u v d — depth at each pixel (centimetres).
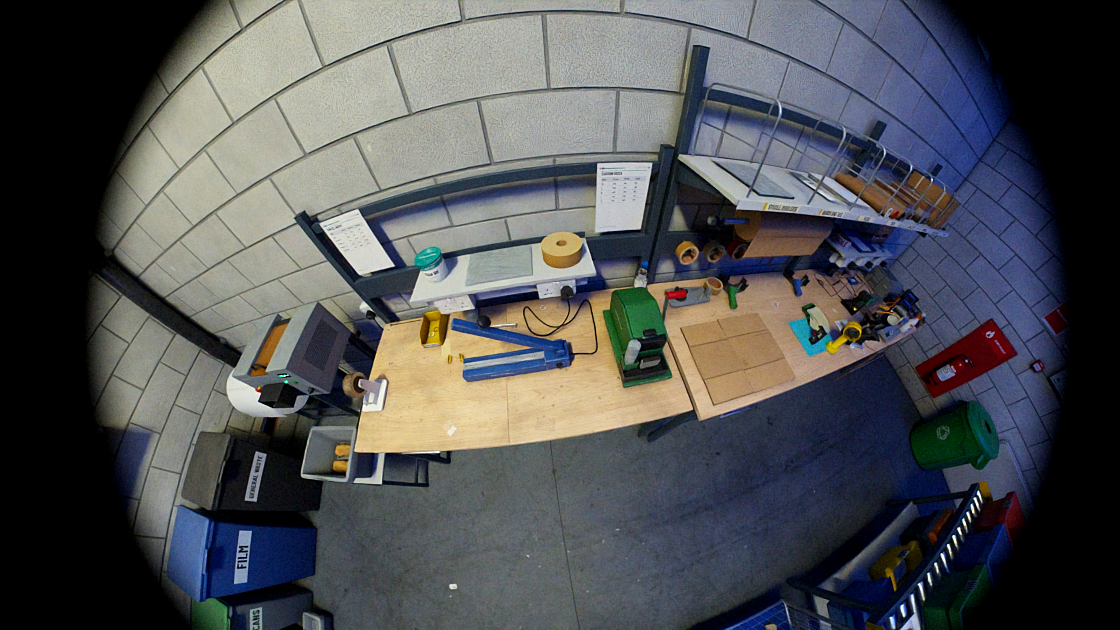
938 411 123.8
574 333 114.2
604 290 129.8
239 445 76.2
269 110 34.4
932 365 133.8
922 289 141.6
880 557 72.3
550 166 74.8
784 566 103.2
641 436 162.4
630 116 68.3
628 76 57.4
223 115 26.5
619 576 114.1
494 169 76.7
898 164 72.3
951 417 96.4
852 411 161.9
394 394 95.5
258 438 116.2
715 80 57.9
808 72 50.7
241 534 56.4
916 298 71.0
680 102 64.7
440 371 102.8
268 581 57.1
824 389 178.1
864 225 120.5
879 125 57.9
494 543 125.8
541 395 96.9
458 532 128.1
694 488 144.2
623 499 143.2
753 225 76.9
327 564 98.1
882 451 134.7
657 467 154.7
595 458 160.1
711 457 155.8
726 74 55.9
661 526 131.4
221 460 61.8
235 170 40.5
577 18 42.5
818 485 131.7
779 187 61.3
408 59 42.0
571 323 117.5
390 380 99.5
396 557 112.4
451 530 128.4
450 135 63.5
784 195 57.6
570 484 149.9
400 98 49.8
